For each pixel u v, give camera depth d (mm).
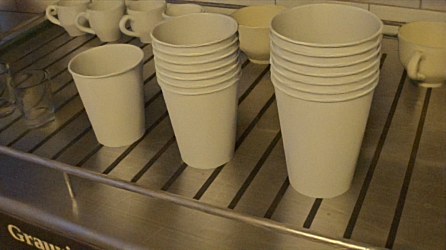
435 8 717
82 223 447
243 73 674
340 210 436
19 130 592
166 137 556
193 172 499
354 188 460
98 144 554
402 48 593
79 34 838
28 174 515
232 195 465
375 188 457
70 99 647
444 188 448
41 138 573
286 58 382
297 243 408
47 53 786
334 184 442
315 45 361
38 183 501
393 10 748
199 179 489
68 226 448
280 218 434
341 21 433
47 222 459
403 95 595
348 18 428
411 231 407
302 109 397
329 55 363
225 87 450
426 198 439
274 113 582
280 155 512
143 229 435
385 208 433
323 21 438
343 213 433
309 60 371
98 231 437
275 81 413
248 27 647
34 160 472
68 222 450
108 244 430
